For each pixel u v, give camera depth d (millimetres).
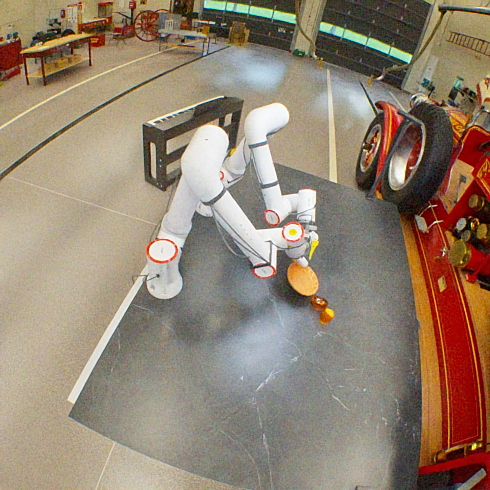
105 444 1292
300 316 1156
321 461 763
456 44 6631
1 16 5146
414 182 1901
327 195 1798
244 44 10378
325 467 748
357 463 760
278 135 4248
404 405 923
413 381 1000
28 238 2163
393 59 9584
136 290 1112
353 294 1278
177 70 6096
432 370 1402
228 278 1230
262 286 1231
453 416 1104
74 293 1924
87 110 4023
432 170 1757
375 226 1670
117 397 813
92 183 2797
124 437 728
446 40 7150
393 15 8270
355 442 815
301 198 1218
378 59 9805
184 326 1042
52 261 2065
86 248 2223
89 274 2062
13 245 2077
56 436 1234
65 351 1618
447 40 7074
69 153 3123
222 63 7164
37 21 6759
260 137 1068
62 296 1883
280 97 5661
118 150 3296
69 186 2710
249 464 738
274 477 715
